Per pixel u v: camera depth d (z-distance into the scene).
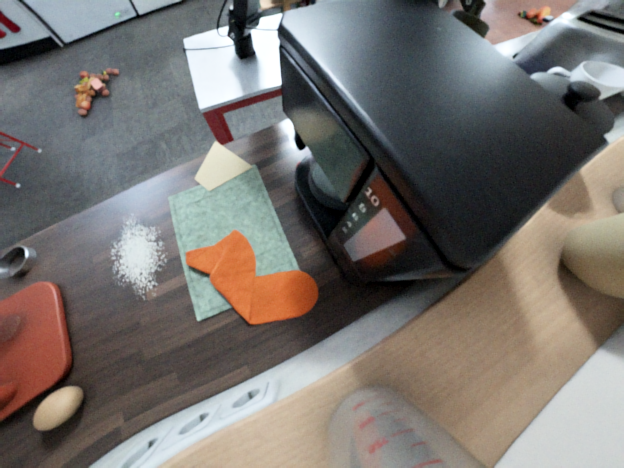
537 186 0.116
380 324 0.293
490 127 0.135
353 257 0.280
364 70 0.154
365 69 0.155
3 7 1.838
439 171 0.120
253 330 0.370
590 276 0.200
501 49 0.736
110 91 1.875
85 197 1.426
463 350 0.207
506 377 0.194
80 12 2.089
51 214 1.366
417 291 0.337
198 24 2.306
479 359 0.203
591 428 0.166
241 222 0.449
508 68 0.164
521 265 0.244
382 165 0.136
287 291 0.395
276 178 0.495
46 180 1.482
